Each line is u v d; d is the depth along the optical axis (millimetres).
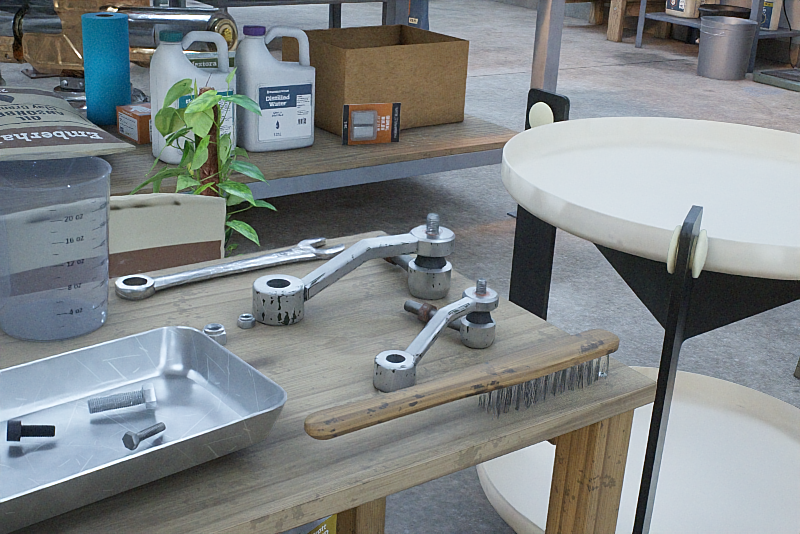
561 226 1074
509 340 819
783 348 2063
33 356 750
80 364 674
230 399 673
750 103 4386
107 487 559
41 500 531
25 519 532
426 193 2920
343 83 2510
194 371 706
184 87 1701
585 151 1395
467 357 787
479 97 4189
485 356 790
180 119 1782
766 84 4836
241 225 1778
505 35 5820
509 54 5218
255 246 2452
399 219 2694
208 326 788
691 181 1283
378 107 2486
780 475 1389
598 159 1359
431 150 2484
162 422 632
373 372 756
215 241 1073
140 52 3324
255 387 658
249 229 1779
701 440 1467
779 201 1223
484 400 712
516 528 1227
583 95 4342
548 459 1400
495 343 813
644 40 5941
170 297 864
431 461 650
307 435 668
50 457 602
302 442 660
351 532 1114
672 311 933
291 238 2517
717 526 1271
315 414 620
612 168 1321
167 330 712
